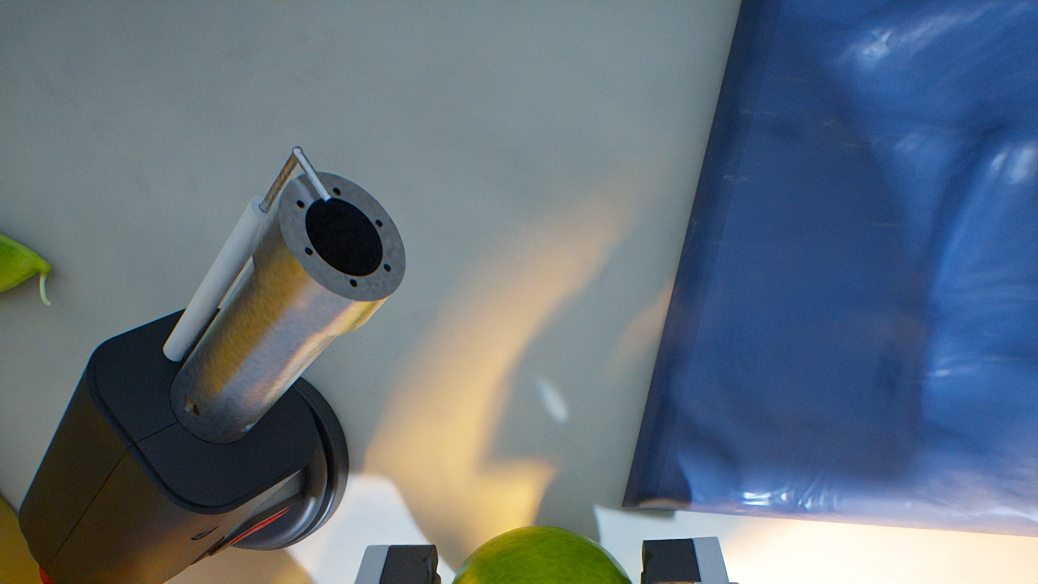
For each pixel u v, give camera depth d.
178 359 0.117
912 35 0.141
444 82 0.168
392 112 0.173
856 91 0.147
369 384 0.193
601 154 0.166
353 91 0.173
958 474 0.160
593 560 0.164
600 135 0.165
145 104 0.185
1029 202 0.147
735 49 0.151
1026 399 0.155
